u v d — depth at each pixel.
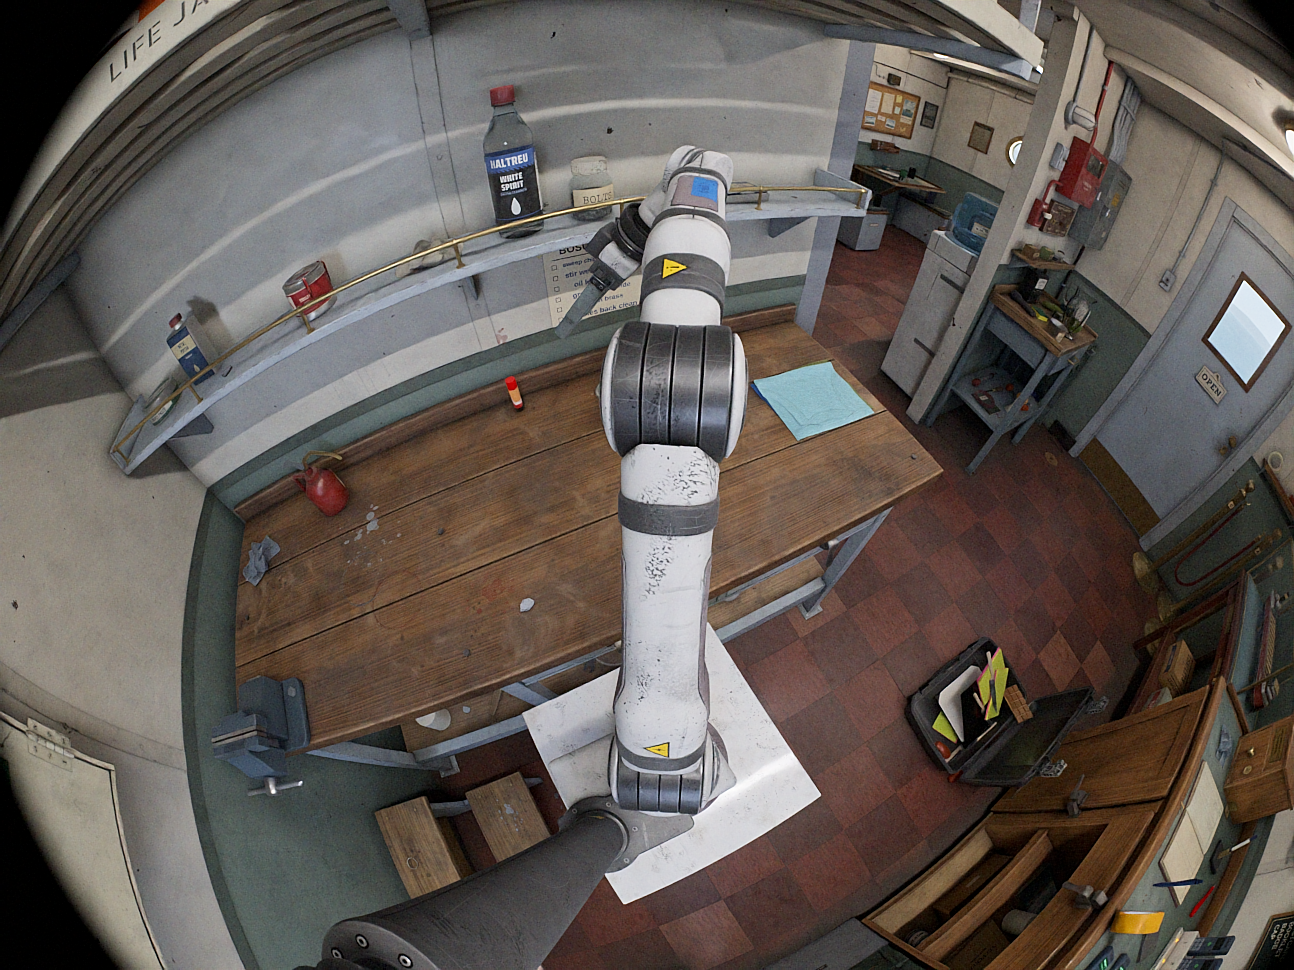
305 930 0.261
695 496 0.208
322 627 0.568
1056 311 1.445
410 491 0.743
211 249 0.300
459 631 0.600
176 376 0.374
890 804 1.147
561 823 0.357
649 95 0.522
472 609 0.623
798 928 0.900
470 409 0.853
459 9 0.258
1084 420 1.996
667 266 0.207
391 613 0.602
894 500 0.797
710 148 0.652
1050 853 0.670
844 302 2.894
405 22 0.186
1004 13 0.188
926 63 2.475
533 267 0.703
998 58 0.281
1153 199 0.963
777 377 0.946
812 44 0.504
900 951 0.622
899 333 2.150
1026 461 2.093
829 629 1.525
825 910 0.935
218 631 0.484
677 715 0.244
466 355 0.771
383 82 0.304
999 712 1.288
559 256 0.710
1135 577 1.650
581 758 0.407
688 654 0.238
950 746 1.246
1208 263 0.833
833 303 2.868
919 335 2.028
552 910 0.125
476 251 0.529
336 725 0.477
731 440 0.202
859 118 0.680
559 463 0.797
